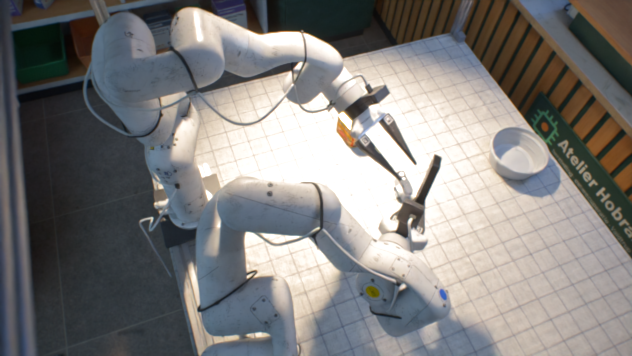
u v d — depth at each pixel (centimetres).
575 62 153.8
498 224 137.8
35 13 213.9
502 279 128.9
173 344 188.8
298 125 153.5
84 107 249.8
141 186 226.3
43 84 240.2
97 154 234.6
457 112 159.8
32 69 232.7
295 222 74.4
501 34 187.7
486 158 150.2
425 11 235.7
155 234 213.5
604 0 147.7
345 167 145.7
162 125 96.4
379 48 284.6
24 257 25.8
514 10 177.3
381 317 86.0
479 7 195.9
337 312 121.9
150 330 191.2
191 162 106.9
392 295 83.3
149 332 190.8
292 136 151.0
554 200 143.1
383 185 143.0
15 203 27.0
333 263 84.1
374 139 152.0
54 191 222.5
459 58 173.7
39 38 251.3
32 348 23.5
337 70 94.9
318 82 96.2
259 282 82.5
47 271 202.0
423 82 166.4
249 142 149.0
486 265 130.8
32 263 203.6
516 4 171.3
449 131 155.3
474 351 118.4
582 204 142.9
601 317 124.6
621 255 134.5
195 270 125.1
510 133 150.3
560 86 166.2
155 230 214.6
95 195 222.5
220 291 79.5
